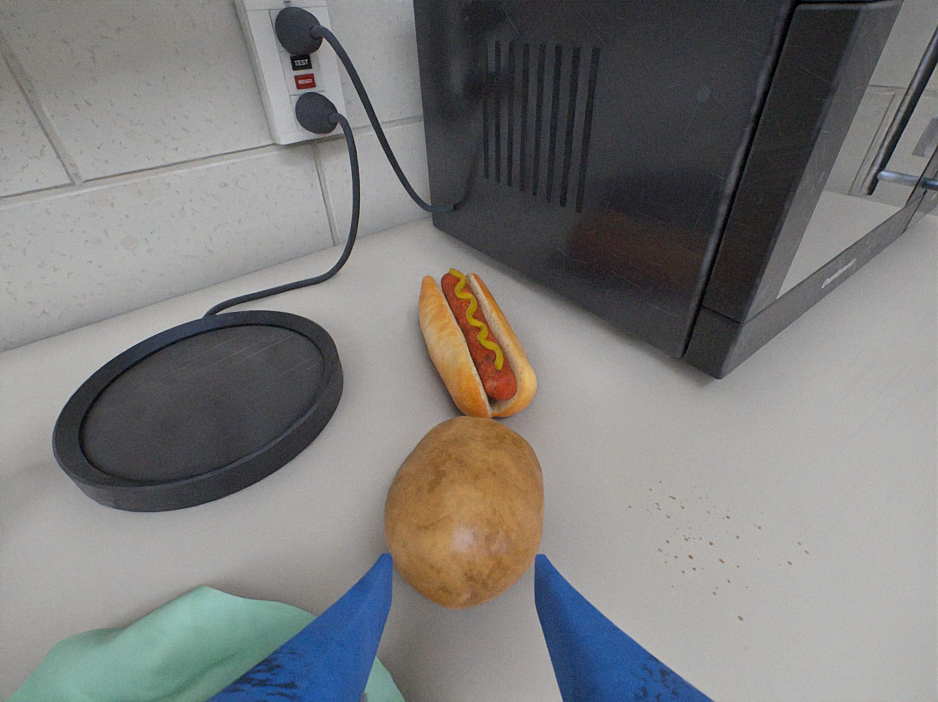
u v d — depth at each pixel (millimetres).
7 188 358
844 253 365
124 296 440
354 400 337
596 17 285
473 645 209
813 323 392
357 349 386
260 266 506
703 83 252
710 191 272
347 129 393
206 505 272
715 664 200
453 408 327
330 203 522
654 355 366
